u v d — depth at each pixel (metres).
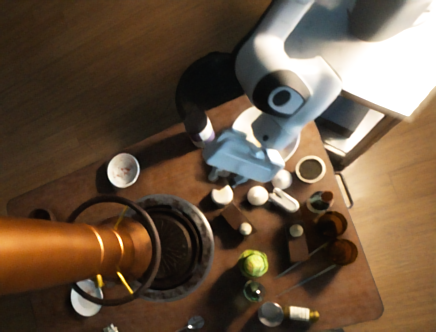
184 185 1.246
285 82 0.617
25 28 2.384
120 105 2.117
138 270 0.864
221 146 0.755
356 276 1.050
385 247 1.615
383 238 1.618
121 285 1.330
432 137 1.557
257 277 1.154
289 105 0.650
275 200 1.108
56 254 0.520
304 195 1.106
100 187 1.368
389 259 1.608
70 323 1.409
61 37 2.276
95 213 1.375
